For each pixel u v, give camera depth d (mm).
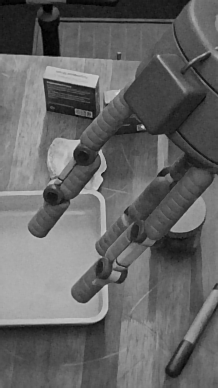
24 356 1044
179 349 1031
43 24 1646
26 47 2418
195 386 1022
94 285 588
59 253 1117
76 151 574
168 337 1056
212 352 1045
